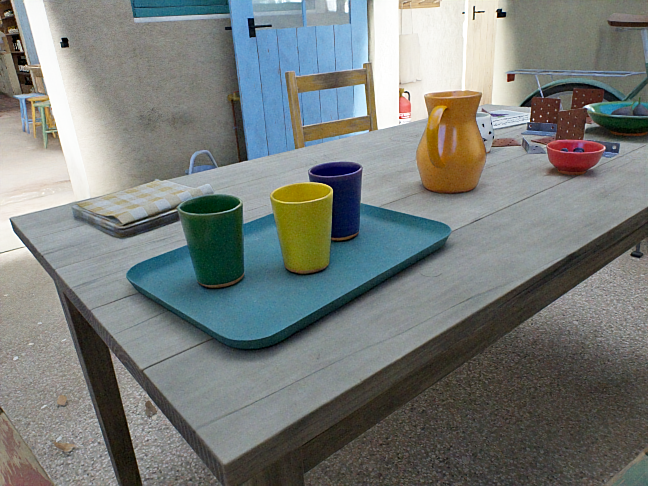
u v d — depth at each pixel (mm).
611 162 1045
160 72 3094
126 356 527
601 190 891
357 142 1364
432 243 723
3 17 9607
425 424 1436
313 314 536
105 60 2884
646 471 701
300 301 595
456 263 665
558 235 727
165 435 1460
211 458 399
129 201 921
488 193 914
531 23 2856
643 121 1172
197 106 3299
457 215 824
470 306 565
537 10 2811
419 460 1321
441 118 885
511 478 1253
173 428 1483
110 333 562
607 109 1338
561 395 1509
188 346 528
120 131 3037
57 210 979
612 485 684
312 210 614
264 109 3403
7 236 3032
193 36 3163
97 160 2998
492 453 1328
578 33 2685
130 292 647
